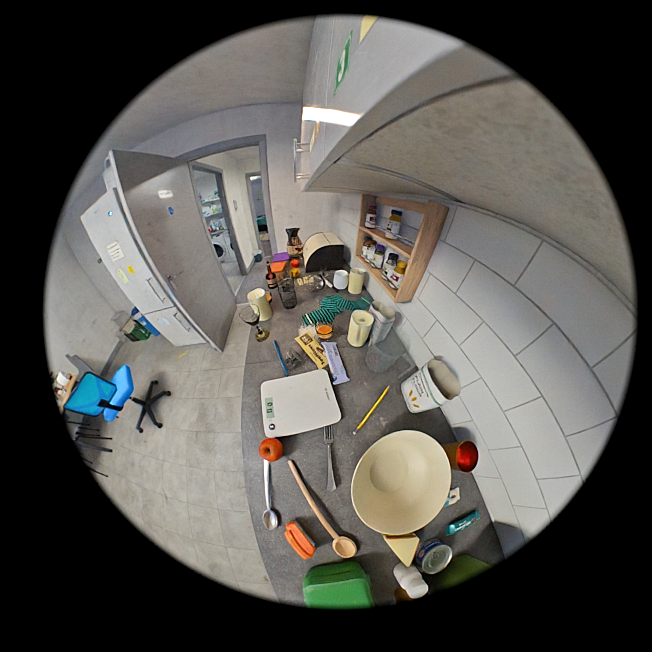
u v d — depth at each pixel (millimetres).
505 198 75
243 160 1560
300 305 658
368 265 610
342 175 231
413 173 135
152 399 608
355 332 457
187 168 559
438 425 303
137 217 277
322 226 1482
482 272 211
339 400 370
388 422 324
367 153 99
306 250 947
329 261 882
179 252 726
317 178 280
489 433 173
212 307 1228
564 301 67
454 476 181
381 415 339
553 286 83
